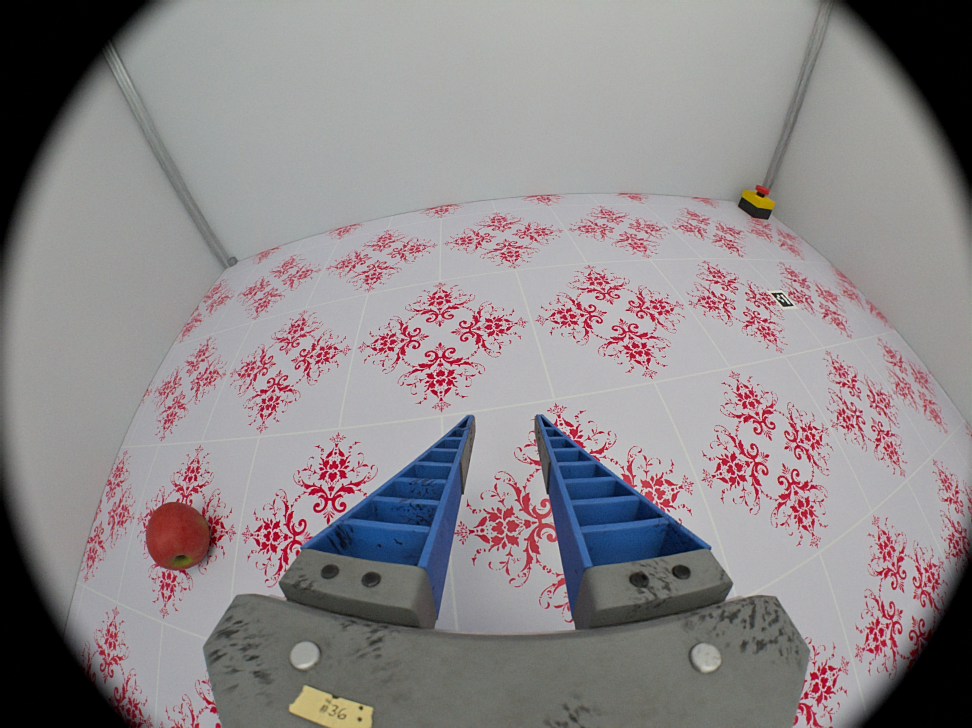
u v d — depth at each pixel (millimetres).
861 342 310
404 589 55
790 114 405
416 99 425
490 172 567
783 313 357
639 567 58
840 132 313
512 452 269
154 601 161
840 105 282
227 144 385
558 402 297
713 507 217
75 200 183
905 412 223
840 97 272
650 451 257
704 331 342
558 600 190
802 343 319
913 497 158
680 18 296
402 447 278
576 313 373
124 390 306
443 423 292
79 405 217
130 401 316
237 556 208
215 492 248
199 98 292
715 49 333
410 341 362
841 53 216
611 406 289
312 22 266
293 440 287
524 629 179
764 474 225
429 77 395
